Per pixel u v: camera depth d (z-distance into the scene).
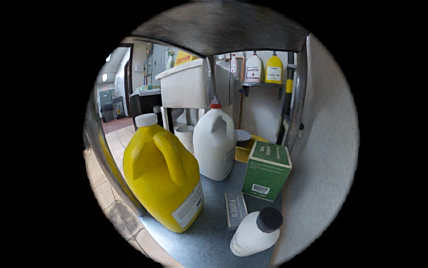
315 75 0.235
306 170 0.252
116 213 0.292
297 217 0.188
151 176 0.142
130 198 0.177
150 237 0.264
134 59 1.419
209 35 0.203
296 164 0.361
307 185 0.214
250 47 0.266
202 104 0.597
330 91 0.153
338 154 0.116
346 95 0.091
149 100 0.768
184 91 0.617
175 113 1.263
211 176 0.387
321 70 0.183
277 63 0.633
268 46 0.234
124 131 1.559
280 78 0.676
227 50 0.307
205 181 0.391
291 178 0.371
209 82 0.409
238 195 0.300
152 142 0.143
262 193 0.299
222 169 0.364
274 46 0.224
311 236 0.091
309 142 0.278
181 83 0.605
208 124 0.326
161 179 0.149
